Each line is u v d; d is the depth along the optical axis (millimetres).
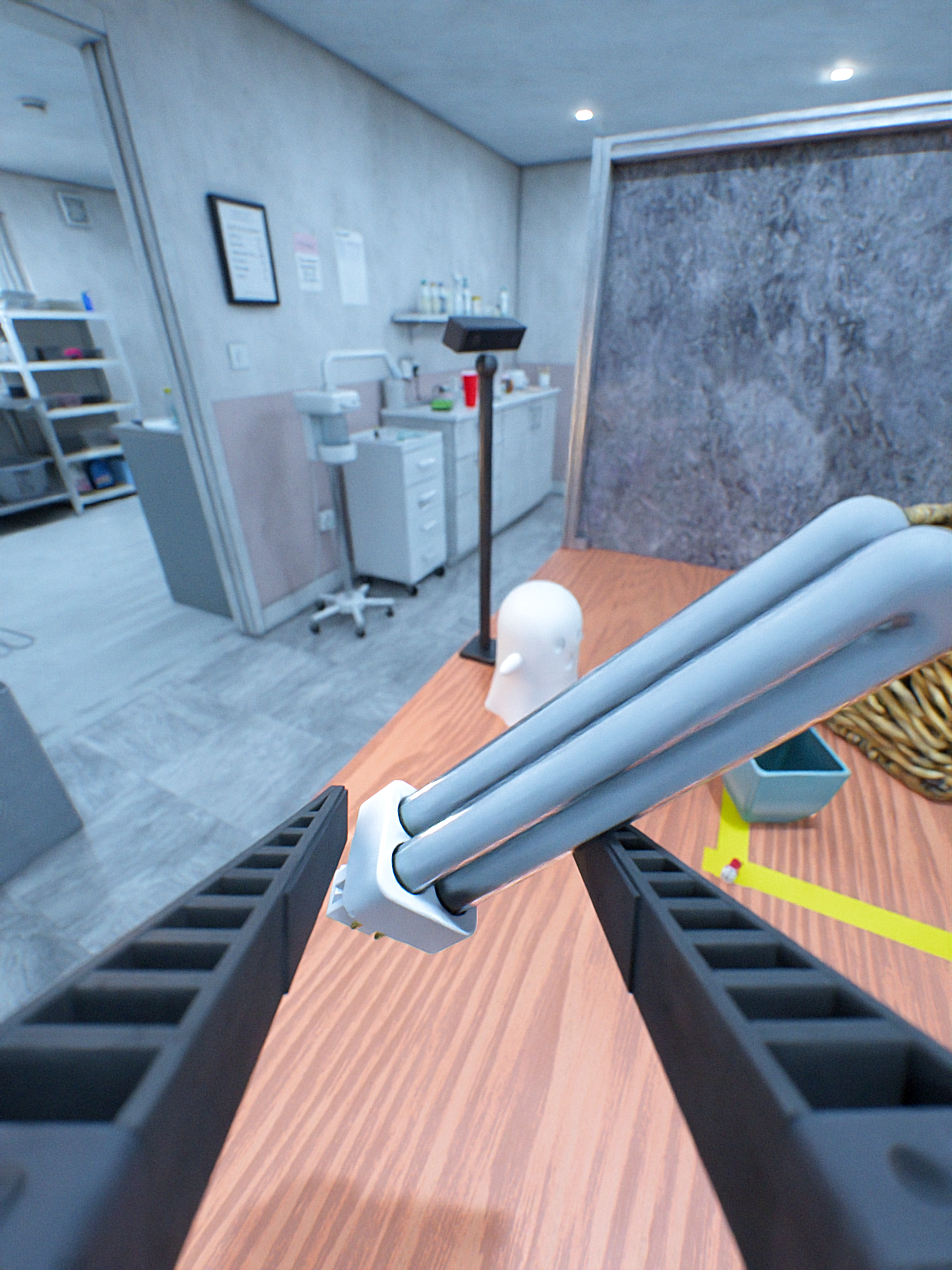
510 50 2108
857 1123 51
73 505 4031
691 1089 72
